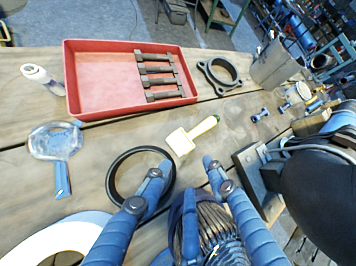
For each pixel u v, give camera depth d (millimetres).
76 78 240
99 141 235
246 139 429
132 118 280
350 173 129
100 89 260
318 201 135
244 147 413
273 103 590
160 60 351
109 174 206
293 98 620
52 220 168
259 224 52
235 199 70
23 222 152
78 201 192
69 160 203
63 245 139
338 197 119
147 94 279
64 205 182
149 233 226
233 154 373
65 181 188
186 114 350
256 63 530
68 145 208
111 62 290
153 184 90
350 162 195
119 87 281
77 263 173
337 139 225
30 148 171
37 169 178
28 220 155
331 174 144
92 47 262
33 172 174
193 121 353
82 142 220
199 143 340
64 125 203
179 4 1380
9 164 162
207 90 416
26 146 178
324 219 122
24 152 175
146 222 238
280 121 568
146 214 67
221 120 403
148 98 281
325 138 255
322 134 280
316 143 260
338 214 112
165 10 1470
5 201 149
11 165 163
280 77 501
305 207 148
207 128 333
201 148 338
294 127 585
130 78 301
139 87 305
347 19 4334
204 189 296
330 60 887
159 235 232
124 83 290
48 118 204
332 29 4834
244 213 59
